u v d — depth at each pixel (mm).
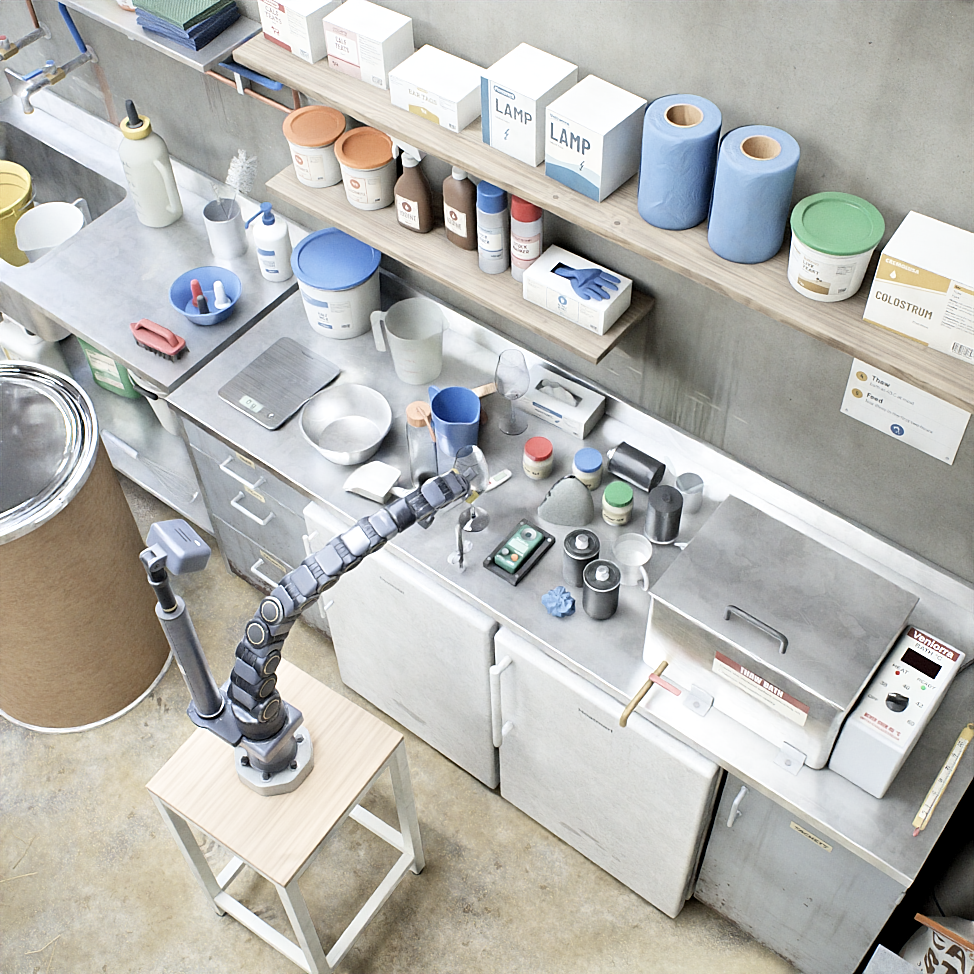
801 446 2712
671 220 2268
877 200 2180
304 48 2621
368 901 3110
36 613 3123
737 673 2419
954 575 2664
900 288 2048
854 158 2154
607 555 2801
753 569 2460
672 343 2761
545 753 2984
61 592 3118
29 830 3388
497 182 2403
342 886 3274
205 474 3360
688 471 2943
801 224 2105
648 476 2853
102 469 3108
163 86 3398
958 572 2656
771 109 2197
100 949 3188
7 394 3138
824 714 2320
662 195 2231
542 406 3007
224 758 2693
